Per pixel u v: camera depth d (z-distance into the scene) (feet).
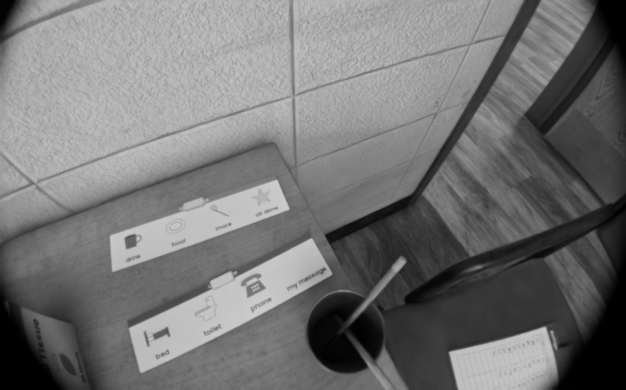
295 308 1.169
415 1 1.407
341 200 2.972
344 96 1.735
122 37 0.947
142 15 0.926
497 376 1.733
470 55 1.998
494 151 4.828
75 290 1.167
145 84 1.123
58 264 1.229
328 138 2.000
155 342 1.067
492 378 1.728
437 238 3.915
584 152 4.333
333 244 3.851
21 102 0.917
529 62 6.475
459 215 4.120
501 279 2.146
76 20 0.832
